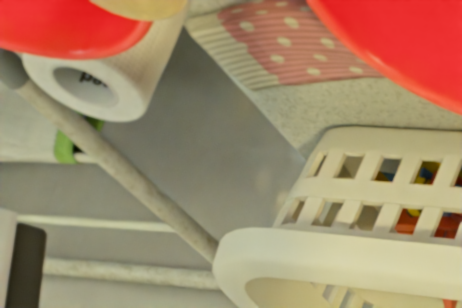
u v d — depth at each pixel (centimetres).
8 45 33.4
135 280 73.8
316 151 50.9
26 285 6.5
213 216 77.3
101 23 32.2
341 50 44.4
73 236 83.2
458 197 46.1
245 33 46.4
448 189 46.5
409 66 28.4
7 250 6.6
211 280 70.1
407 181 47.6
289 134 54.4
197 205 78.5
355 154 49.8
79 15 32.8
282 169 76.2
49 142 59.9
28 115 62.0
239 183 77.5
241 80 50.0
